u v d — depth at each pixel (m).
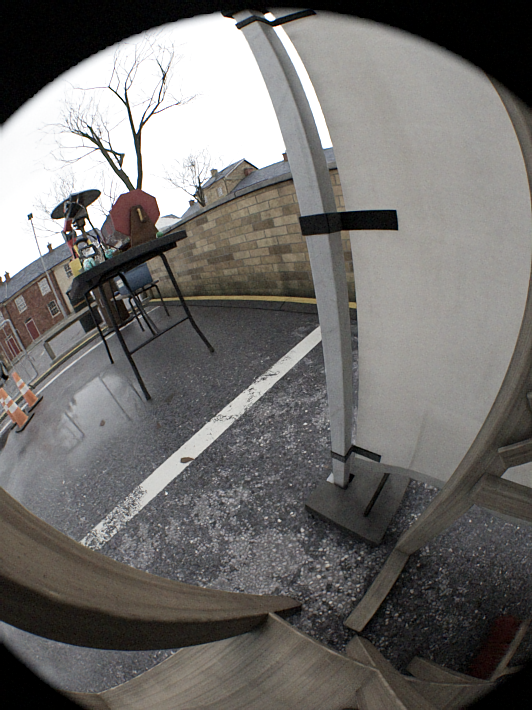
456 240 0.167
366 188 0.181
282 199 1.326
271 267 1.804
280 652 0.135
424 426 0.346
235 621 0.117
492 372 0.216
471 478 0.174
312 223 0.215
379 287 0.254
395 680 0.061
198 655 0.131
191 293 2.820
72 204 0.709
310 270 1.602
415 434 0.368
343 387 0.348
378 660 0.125
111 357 1.753
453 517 0.223
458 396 0.274
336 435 0.435
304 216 0.215
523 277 0.130
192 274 2.550
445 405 0.298
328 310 0.282
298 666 0.117
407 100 0.076
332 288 0.258
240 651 0.139
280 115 0.133
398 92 0.071
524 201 0.078
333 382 0.355
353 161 0.165
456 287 0.200
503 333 0.183
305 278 1.676
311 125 0.140
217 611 0.107
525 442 0.106
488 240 0.140
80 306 3.450
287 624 0.167
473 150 0.081
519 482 0.225
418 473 0.419
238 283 2.170
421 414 0.338
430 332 0.254
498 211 0.110
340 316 0.279
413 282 0.226
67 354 2.671
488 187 0.101
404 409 0.353
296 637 0.150
